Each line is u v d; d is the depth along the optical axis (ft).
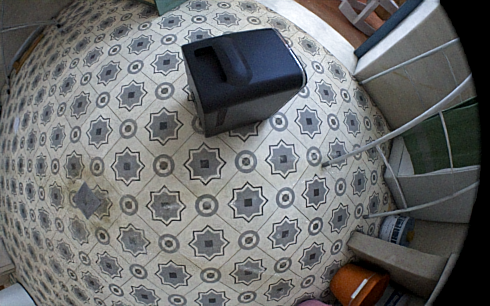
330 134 1.785
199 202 1.665
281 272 1.515
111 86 1.881
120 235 1.590
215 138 1.770
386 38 1.119
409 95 1.099
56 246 1.505
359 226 1.573
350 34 2.161
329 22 2.178
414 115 1.158
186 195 1.676
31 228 1.517
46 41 2.173
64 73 1.953
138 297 1.440
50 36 2.195
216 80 1.025
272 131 1.785
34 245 1.461
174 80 1.881
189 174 1.710
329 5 2.330
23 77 2.020
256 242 1.590
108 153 1.741
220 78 1.027
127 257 1.544
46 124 1.808
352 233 1.562
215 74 1.032
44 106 1.861
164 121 1.799
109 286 1.449
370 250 1.071
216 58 0.991
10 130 1.806
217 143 1.762
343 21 2.237
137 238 1.590
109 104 1.839
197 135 1.775
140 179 1.698
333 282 1.368
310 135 1.780
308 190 1.678
